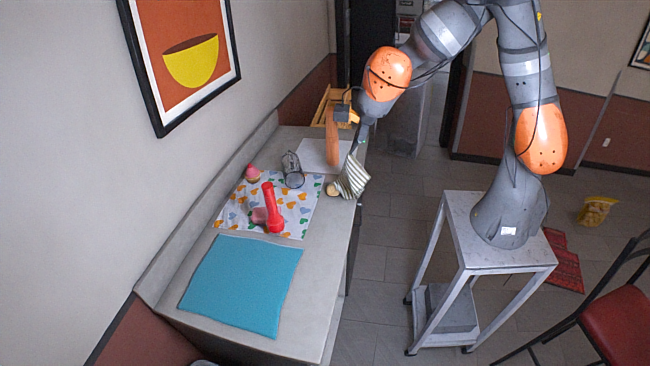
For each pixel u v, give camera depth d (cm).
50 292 37.8
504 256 73.9
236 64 99.1
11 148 30.3
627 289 66.9
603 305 64.9
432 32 55.1
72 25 36.7
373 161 281.3
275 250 82.9
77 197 44.8
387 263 182.7
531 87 51.5
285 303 68.8
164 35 61.1
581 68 175.3
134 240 62.2
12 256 31.0
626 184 220.2
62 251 41.2
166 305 67.5
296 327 63.2
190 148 83.5
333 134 107.2
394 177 258.3
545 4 156.9
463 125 249.6
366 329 145.8
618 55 155.2
